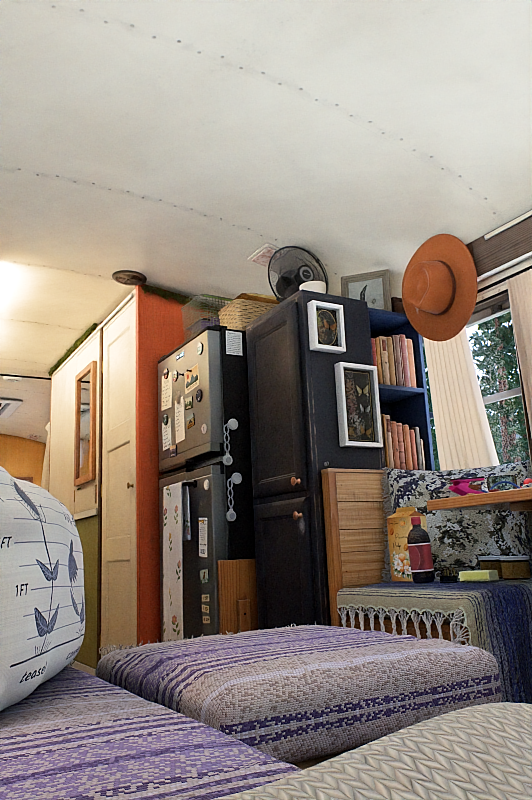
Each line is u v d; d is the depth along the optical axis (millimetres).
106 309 3625
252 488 2710
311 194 2485
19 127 2076
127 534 3211
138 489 3076
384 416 2525
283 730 807
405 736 320
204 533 2643
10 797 469
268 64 1880
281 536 2416
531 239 2238
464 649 1021
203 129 2154
